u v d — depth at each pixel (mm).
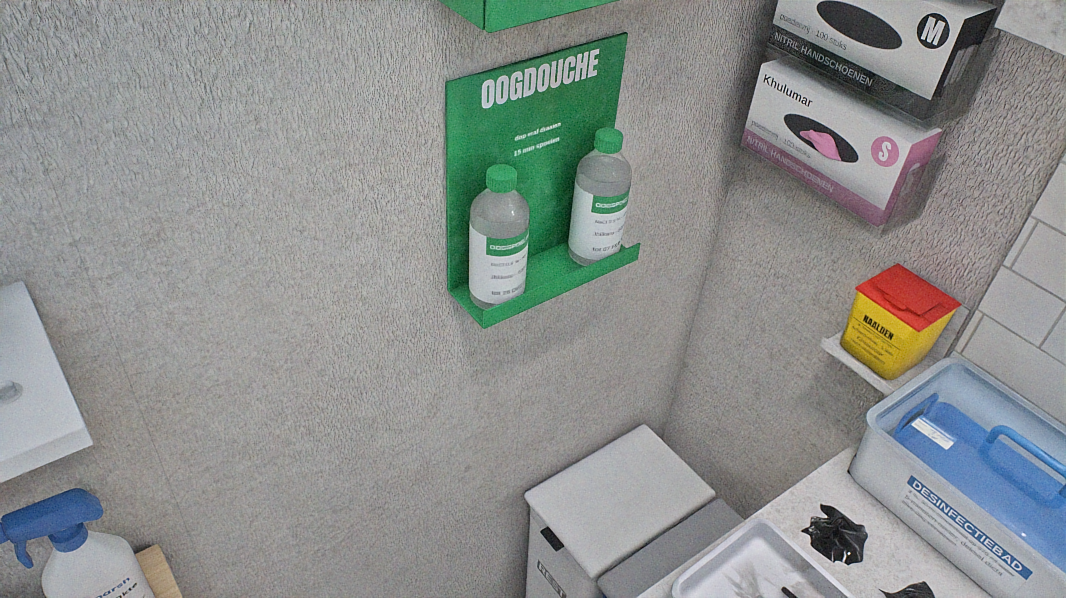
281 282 917
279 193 848
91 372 837
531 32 926
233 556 1146
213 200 807
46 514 774
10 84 642
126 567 863
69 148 697
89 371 835
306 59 780
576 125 1049
